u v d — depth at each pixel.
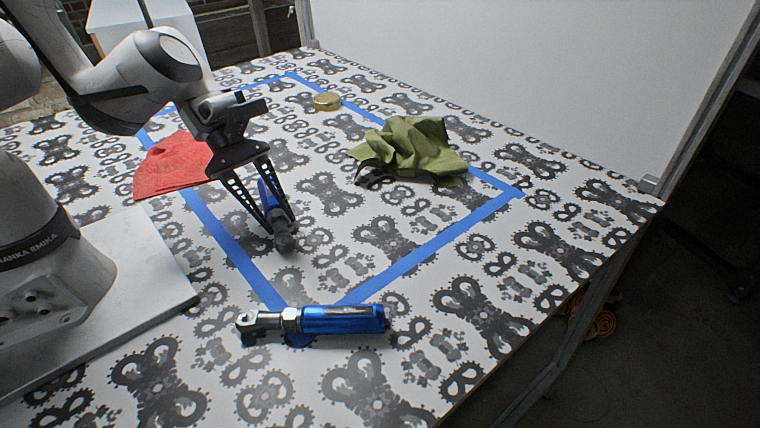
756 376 1.395
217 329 0.586
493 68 0.977
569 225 0.735
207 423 0.485
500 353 0.544
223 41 3.775
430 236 0.723
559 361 1.216
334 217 0.771
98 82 0.566
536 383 1.171
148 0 2.107
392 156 0.845
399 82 1.260
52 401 0.511
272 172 0.721
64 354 0.543
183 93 0.637
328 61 1.420
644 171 0.810
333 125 1.055
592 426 1.286
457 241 0.711
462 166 0.833
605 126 0.830
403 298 0.619
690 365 1.433
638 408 1.325
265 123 1.074
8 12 0.534
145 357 0.555
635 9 0.699
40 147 1.010
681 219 2.021
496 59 0.959
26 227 0.511
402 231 0.735
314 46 1.515
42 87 1.286
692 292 1.676
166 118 1.114
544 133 0.949
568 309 1.613
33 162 0.956
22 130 1.083
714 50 0.642
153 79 0.565
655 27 0.688
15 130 1.084
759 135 2.616
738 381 1.384
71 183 0.884
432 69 1.134
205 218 0.779
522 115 0.973
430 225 0.745
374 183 0.852
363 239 0.722
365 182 0.855
